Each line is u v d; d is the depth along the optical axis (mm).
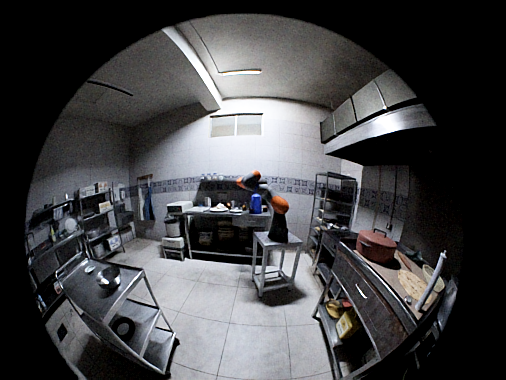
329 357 723
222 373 691
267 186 1341
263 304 1490
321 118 1811
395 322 247
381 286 430
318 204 2464
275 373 688
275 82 1283
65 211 873
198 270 2096
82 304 260
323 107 1689
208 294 1614
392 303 314
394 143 582
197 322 1189
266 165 2333
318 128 1915
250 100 1855
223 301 1520
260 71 1000
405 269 464
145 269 1935
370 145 993
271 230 1492
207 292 1647
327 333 842
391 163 834
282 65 808
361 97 571
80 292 312
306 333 1051
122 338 429
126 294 459
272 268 2223
